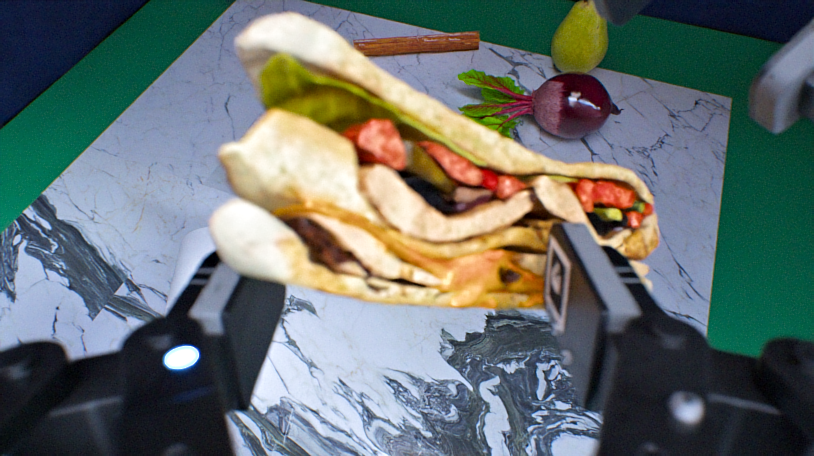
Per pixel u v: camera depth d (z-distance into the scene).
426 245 0.106
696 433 0.062
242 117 0.669
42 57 0.694
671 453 0.059
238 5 0.805
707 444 0.060
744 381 0.083
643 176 0.605
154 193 0.602
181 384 0.076
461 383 0.474
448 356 0.489
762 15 0.725
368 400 0.467
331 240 0.094
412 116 0.105
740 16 0.737
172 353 0.081
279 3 0.806
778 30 0.731
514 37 0.755
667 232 0.562
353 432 0.452
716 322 0.506
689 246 0.551
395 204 0.100
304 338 0.501
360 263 0.095
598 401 0.098
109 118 0.675
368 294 0.097
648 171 0.609
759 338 0.496
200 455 0.059
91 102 0.692
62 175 0.619
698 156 0.621
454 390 0.471
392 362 0.486
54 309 0.522
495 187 0.122
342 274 0.094
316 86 0.091
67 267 0.549
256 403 0.467
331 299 0.523
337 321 0.510
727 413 0.081
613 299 0.095
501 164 0.123
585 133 0.604
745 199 0.587
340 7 0.802
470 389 0.471
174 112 0.676
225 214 0.082
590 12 0.633
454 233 0.110
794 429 0.078
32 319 0.516
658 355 0.081
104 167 0.625
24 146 0.650
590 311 0.097
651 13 0.775
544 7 0.794
